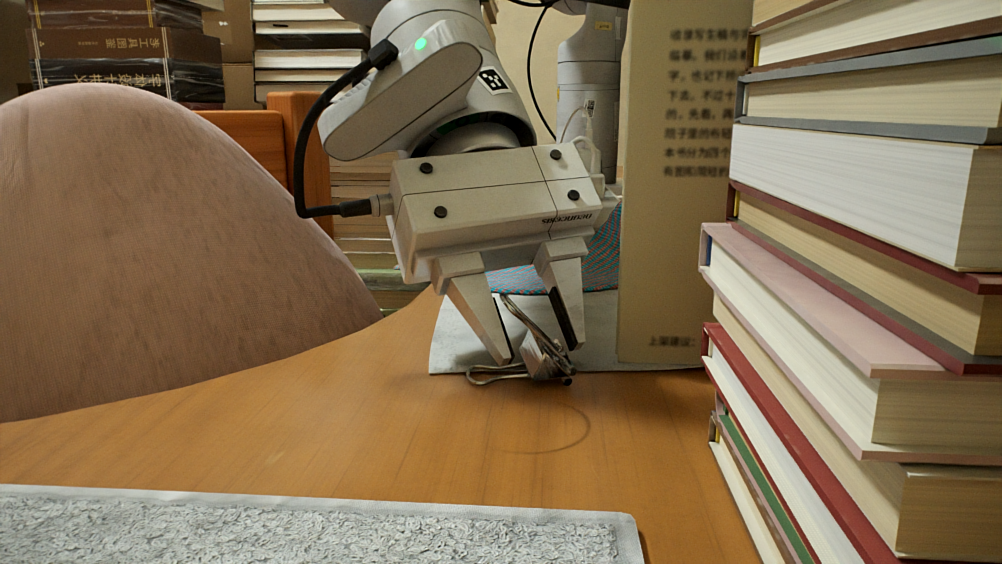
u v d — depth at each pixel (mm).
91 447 262
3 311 372
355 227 884
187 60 1168
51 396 375
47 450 260
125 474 242
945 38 113
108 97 437
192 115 475
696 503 224
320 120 332
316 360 352
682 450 259
